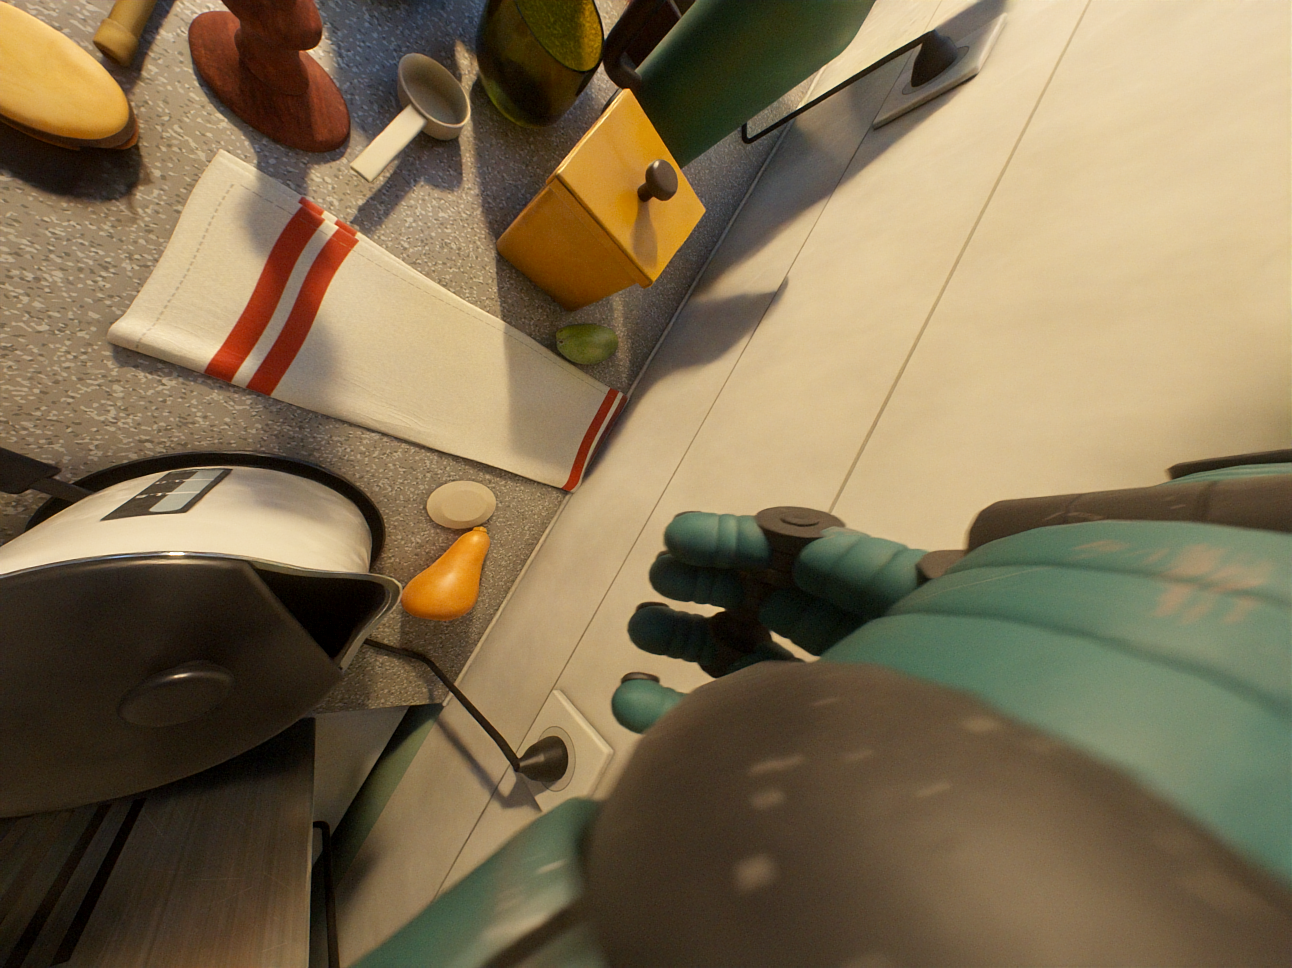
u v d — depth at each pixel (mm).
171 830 255
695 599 77
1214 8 226
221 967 202
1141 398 171
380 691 386
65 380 223
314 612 274
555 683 334
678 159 366
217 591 129
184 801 275
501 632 427
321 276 276
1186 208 192
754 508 280
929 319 257
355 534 236
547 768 266
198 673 117
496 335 361
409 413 334
